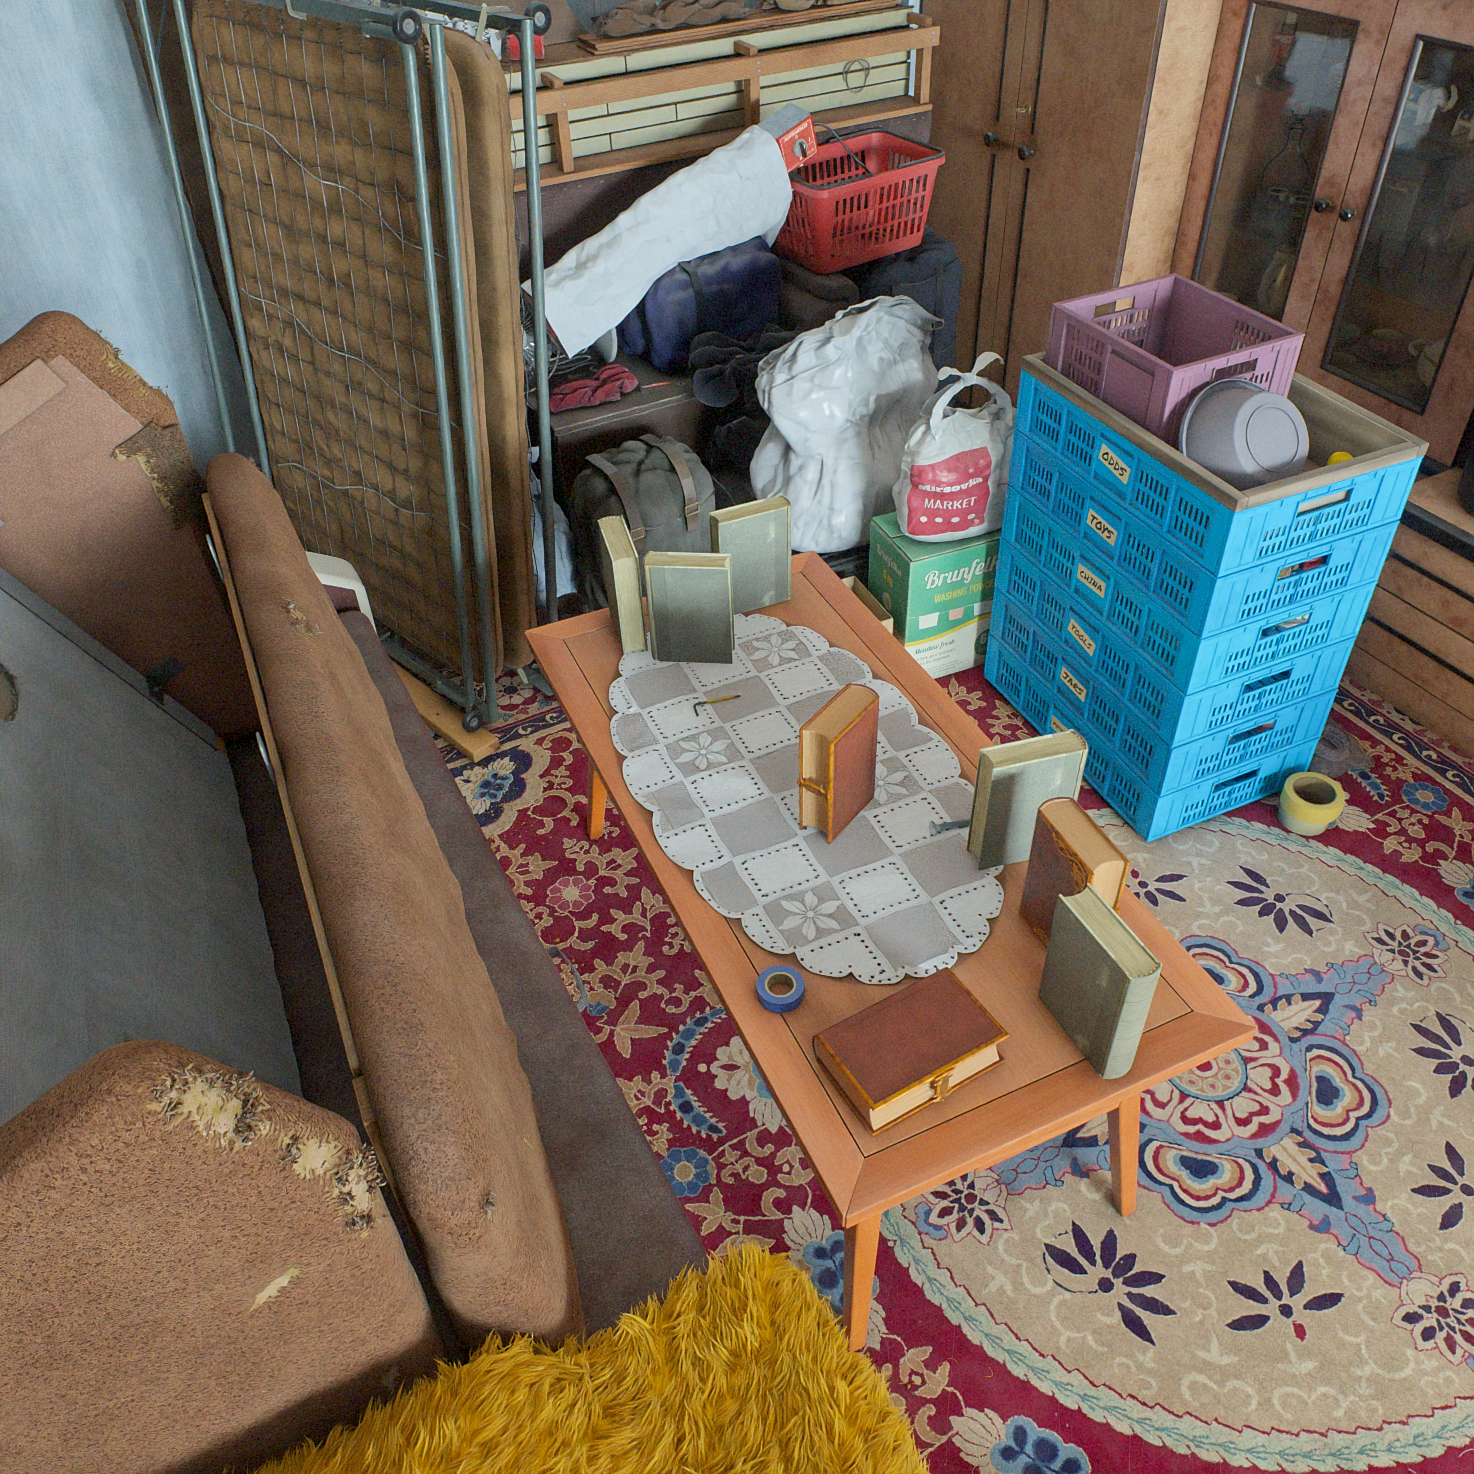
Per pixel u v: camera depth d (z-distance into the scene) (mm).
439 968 1168
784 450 2830
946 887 1747
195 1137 798
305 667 1450
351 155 2285
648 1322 1169
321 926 1200
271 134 2444
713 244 3079
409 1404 1033
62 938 1401
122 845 1645
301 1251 902
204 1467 1006
